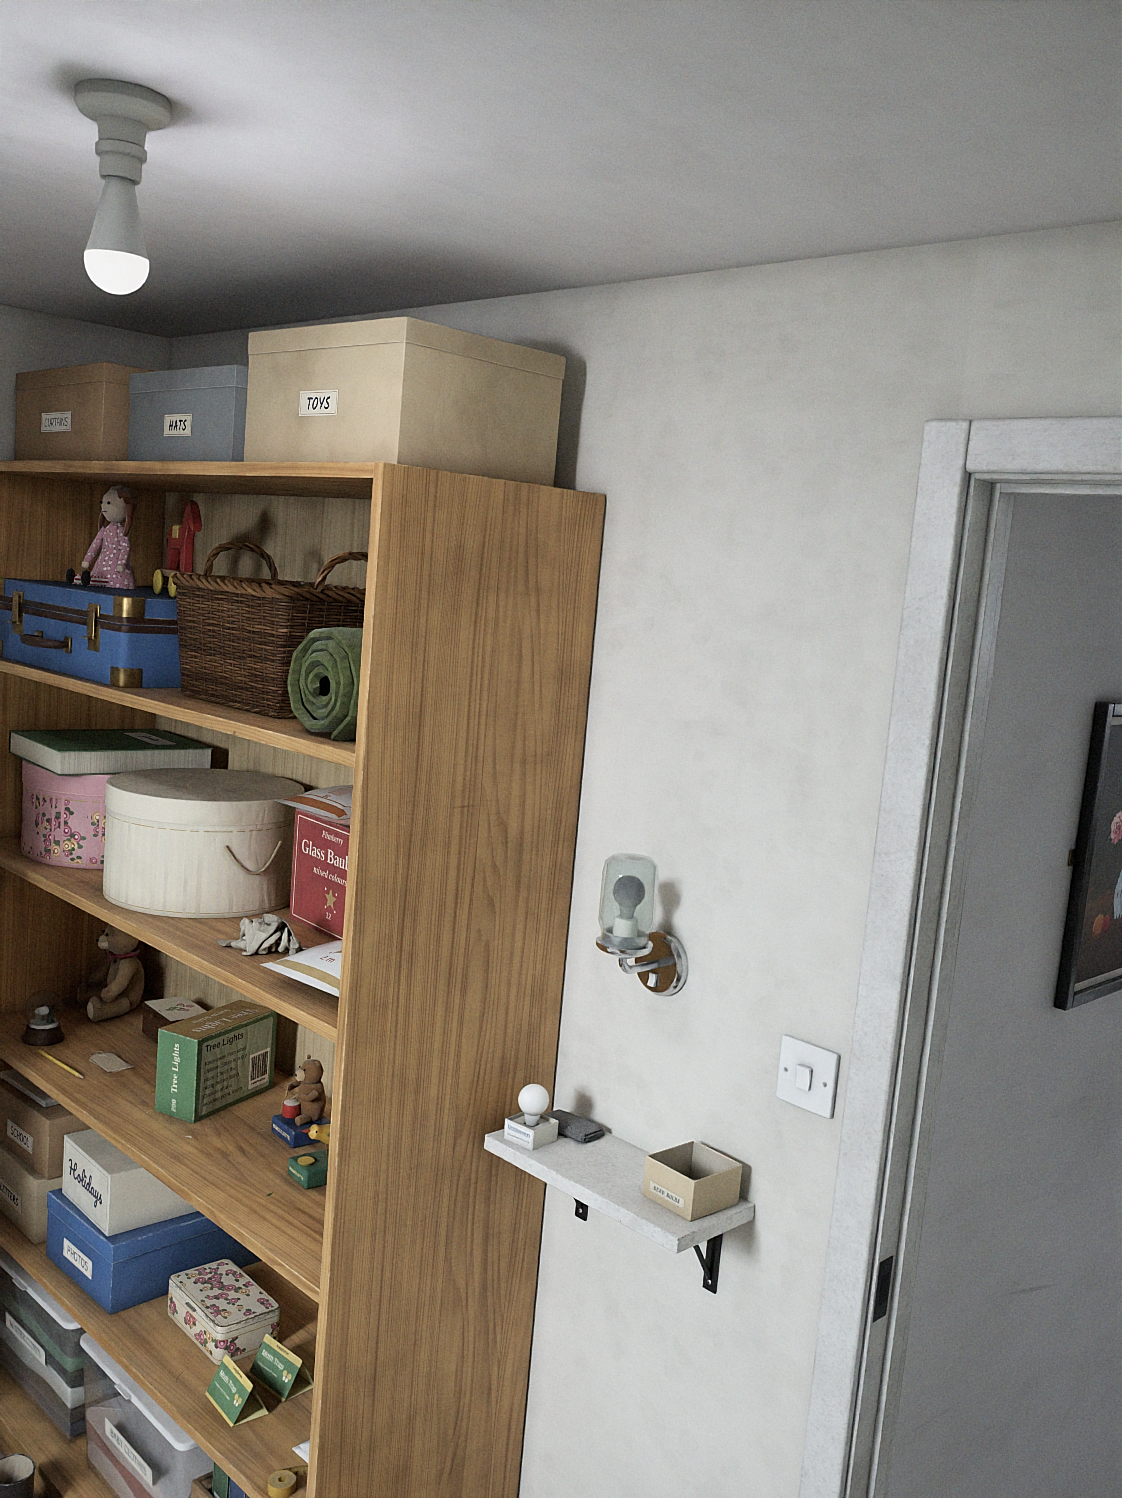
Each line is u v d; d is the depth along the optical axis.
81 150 1.487
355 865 1.730
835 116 1.179
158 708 2.092
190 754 2.600
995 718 1.661
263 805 2.264
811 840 1.714
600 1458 2.020
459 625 1.788
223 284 2.188
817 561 1.694
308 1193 2.097
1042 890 1.830
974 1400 1.930
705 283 1.808
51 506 2.668
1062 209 1.393
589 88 1.163
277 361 1.906
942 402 1.565
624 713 1.938
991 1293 1.914
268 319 2.488
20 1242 2.581
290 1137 2.250
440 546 1.746
